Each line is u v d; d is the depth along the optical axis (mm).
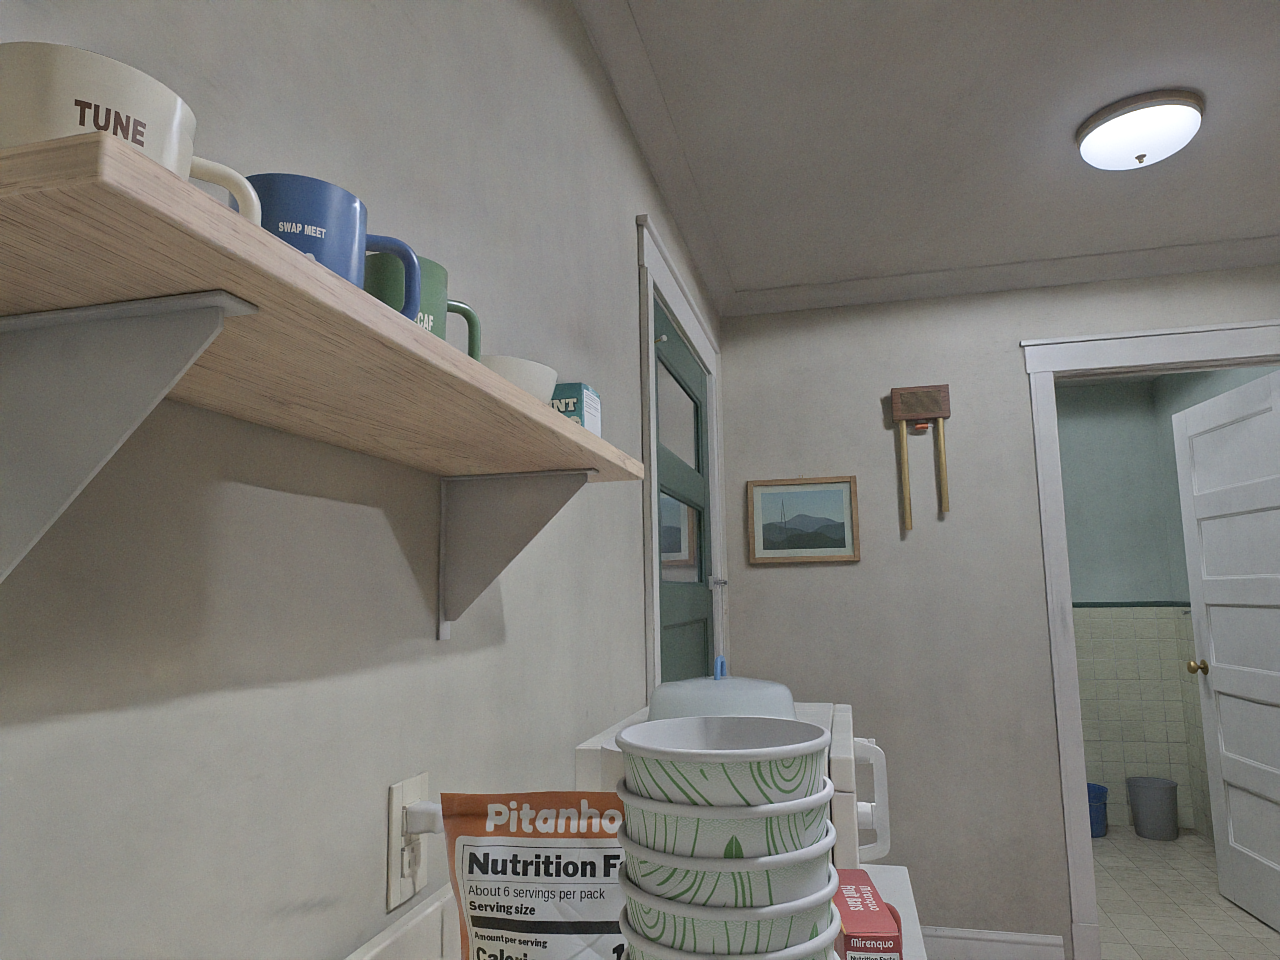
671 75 1840
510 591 1099
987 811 2811
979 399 2975
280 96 682
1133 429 4663
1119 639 4548
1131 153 2033
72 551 479
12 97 345
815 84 1882
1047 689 2811
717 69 1822
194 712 562
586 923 533
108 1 521
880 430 3047
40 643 457
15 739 441
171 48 570
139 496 526
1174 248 2814
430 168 934
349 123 779
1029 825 2776
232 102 626
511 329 1146
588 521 1450
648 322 1901
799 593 3048
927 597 2939
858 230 2649
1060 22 1690
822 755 291
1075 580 4643
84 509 488
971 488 2946
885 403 3054
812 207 2485
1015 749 2813
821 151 2169
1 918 429
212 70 607
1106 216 2580
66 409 383
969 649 2885
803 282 3086
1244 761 3205
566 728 1289
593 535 1475
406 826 805
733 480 3157
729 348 3222
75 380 383
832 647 2997
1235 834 3301
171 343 372
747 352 3203
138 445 527
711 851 268
